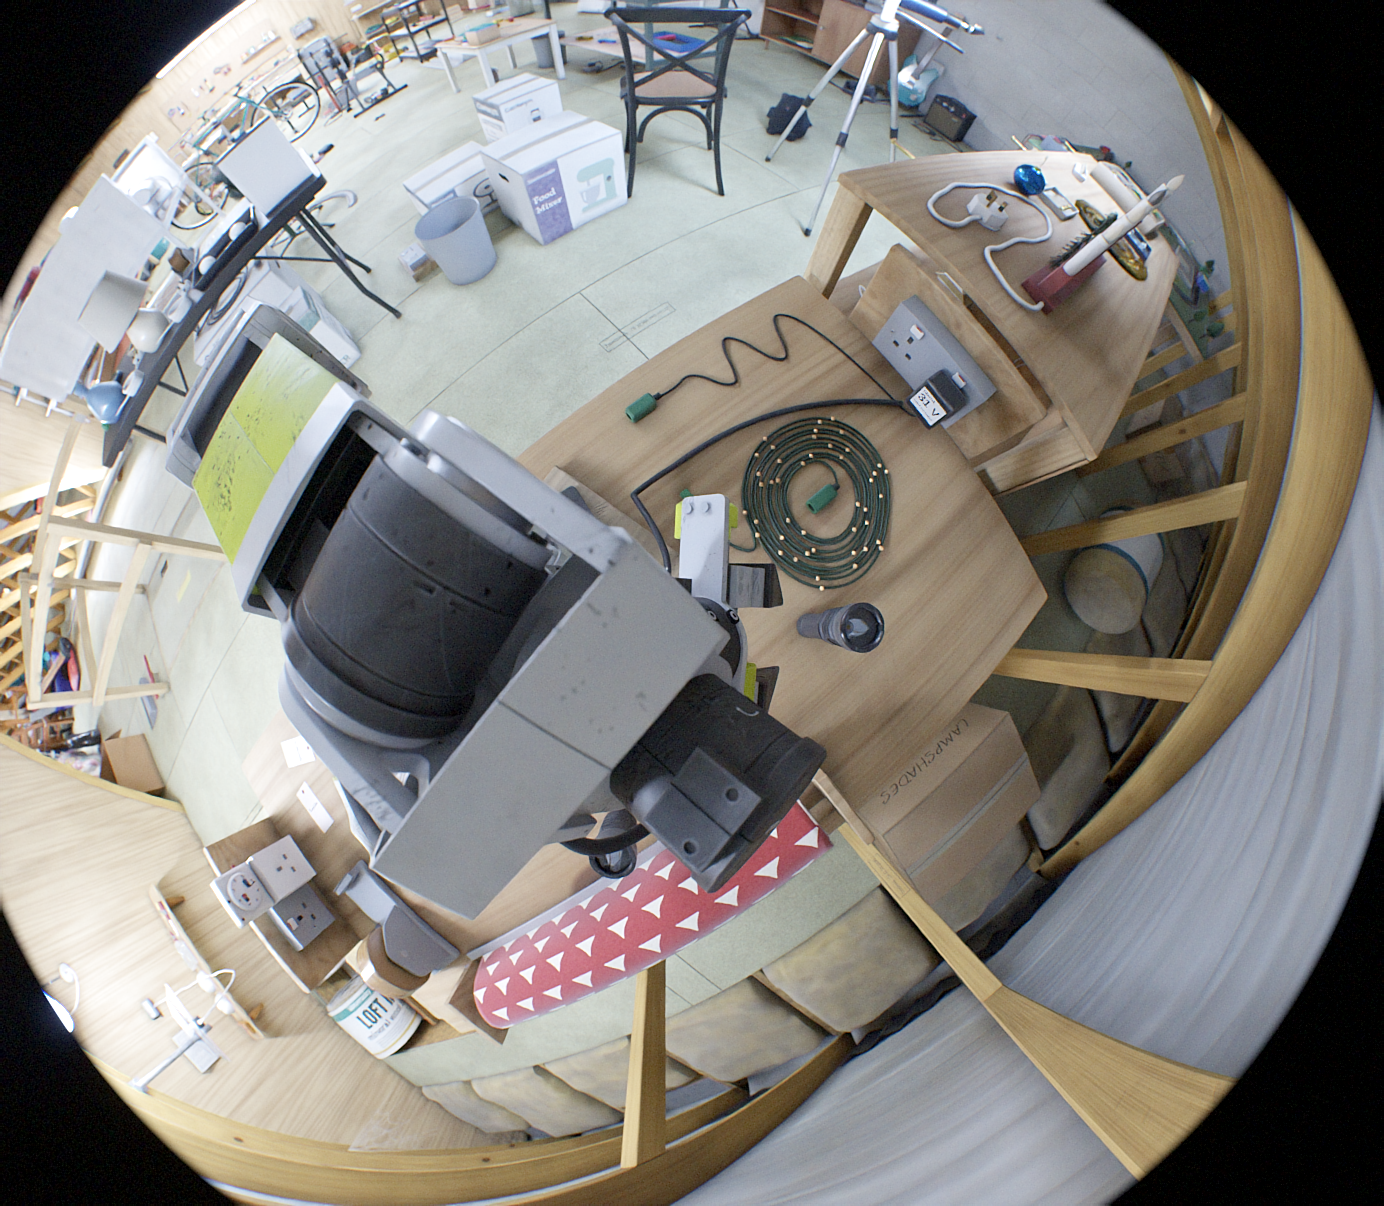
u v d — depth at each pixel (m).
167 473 1.203
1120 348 0.309
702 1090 1.271
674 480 0.464
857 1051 0.884
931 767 0.990
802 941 1.172
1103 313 0.311
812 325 0.474
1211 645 0.552
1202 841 0.172
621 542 0.071
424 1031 1.271
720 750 0.107
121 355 1.149
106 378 1.064
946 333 0.355
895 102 0.689
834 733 0.455
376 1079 0.953
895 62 0.503
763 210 1.272
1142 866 0.317
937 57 0.823
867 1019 1.086
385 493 0.070
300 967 0.302
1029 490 1.240
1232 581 0.431
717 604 0.217
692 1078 1.131
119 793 0.737
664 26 1.392
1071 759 1.151
